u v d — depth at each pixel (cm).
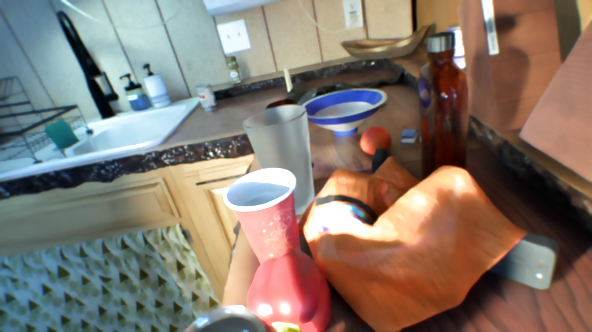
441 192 34.2
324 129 78.1
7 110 144.8
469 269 30.3
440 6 109.8
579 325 26.6
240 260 42.0
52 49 133.9
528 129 44.2
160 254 104.6
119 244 102.9
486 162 51.0
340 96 78.7
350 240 34.7
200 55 136.8
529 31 48.7
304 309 25.8
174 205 97.9
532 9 48.4
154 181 93.6
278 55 137.9
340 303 33.1
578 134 37.0
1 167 127.1
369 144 58.4
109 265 106.7
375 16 132.2
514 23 48.8
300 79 129.4
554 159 41.1
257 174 38.8
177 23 131.0
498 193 43.7
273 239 35.0
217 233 101.7
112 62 137.0
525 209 39.9
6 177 95.0
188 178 92.5
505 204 41.4
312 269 29.5
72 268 109.4
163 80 141.0
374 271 34.7
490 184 45.8
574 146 37.2
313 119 66.1
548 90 42.4
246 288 37.5
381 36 135.7
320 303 28.1
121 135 135.9
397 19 132.9
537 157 42.3
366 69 127.3
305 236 41.1
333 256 35.8
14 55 134.5
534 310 28.4
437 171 35.5
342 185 37.1
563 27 58.6
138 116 133.7
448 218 34.3
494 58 49.4
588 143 35.7
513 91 49.5
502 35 49.1
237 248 44.3
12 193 94.9
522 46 48.9
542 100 43.0
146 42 133.8
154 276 112.4
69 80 139.8
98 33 131.7
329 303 29.3
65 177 92.2
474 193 33.0
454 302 29.3
